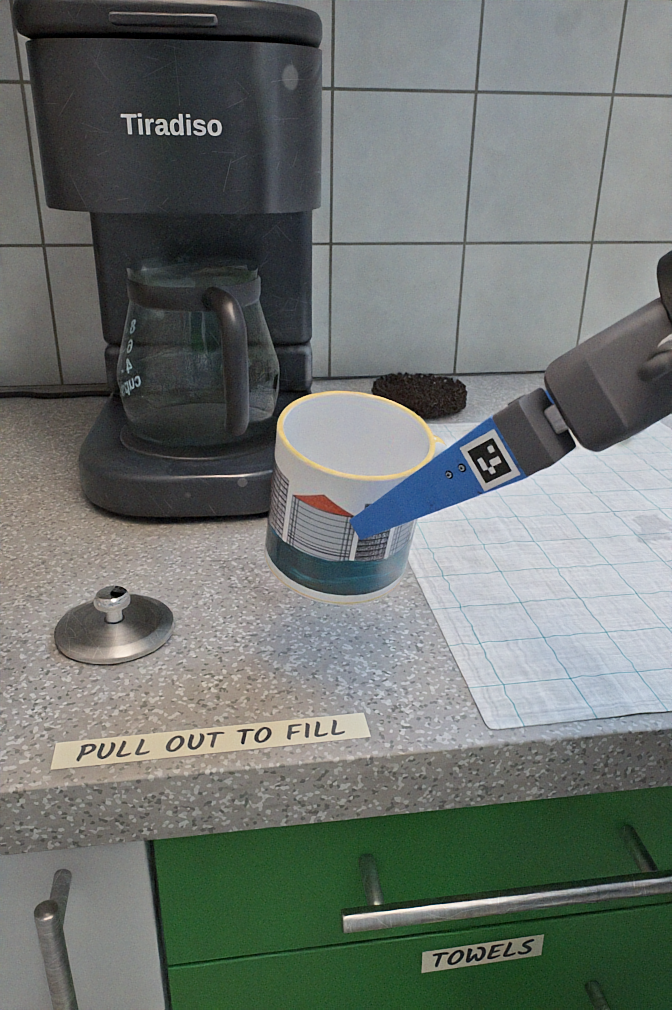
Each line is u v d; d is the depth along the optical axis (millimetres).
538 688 432
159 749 387
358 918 431
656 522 614
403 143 853
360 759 386
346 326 926
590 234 923
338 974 512
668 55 854
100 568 543
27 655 454
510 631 481
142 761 380
